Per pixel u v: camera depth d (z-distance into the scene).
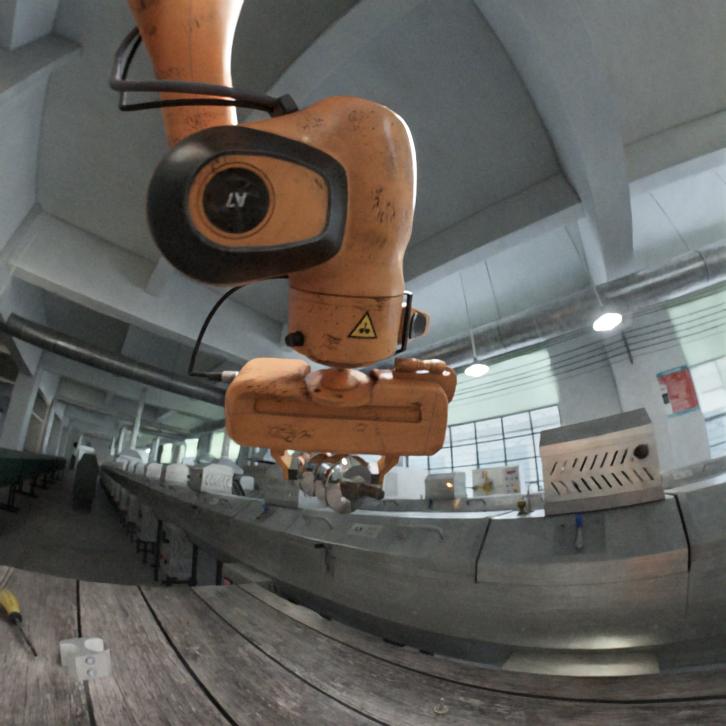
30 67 0.858
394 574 0.684
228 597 0.655
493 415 5.103
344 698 0.285
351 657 0.412
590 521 0.488
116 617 0.379
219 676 0.299
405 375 0.255
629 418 0.531
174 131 0.183
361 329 0.198
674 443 2.859
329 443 0.263
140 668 0.255
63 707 0.111
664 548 0.319
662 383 3.208
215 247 0.131
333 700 0.279
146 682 0.228
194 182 0.117
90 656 0.201
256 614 0.574
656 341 3.409
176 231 0.126
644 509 0.421
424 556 0.652
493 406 5.157
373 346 0.207
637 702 0.131
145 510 2.473
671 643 0.220
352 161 0.155
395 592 0.661
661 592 0.284
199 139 0.116
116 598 0.460
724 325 2.542
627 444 0.498
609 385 3.832
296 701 0.269
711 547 0.248
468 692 0.277
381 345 0.211
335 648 0.445
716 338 2.630
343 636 0.500
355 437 0.261
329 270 0.183
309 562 0.896
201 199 0.121
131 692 0.195
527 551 0.519
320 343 0.203
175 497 2.034
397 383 0.247
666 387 3.148
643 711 0.112
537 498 1.712
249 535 1.181
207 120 0.188
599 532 0.450
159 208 0.122
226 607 0.585
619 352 3.562
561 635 0.376
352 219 0.169
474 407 5.419
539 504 1.654
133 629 0.360
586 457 0.604
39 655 0.168
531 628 0.422
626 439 0.501
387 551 0.727
